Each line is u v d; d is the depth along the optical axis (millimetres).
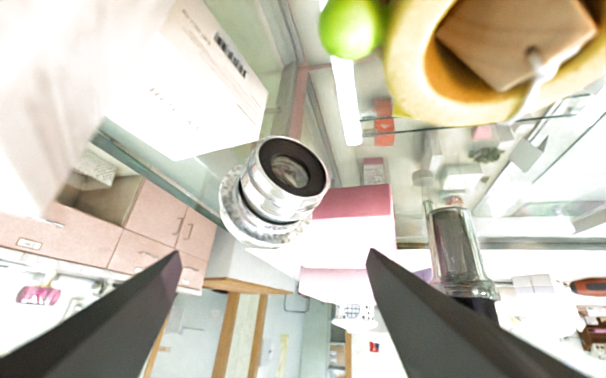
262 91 113
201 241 1739
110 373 63
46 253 923
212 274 1876
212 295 4117
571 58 59
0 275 1101
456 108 72
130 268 1228
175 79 81
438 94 69
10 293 1128
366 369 2520
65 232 982
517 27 58
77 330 56
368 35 57
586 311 2055
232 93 93
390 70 62
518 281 404
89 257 1057
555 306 424
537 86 63
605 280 369
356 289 356
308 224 156
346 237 215
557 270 358
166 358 3815
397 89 67
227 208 135
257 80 110
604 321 2249
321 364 4886
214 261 1929
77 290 1377
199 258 1718
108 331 60
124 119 99
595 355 2107
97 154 1204
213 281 1902
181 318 3911
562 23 53
